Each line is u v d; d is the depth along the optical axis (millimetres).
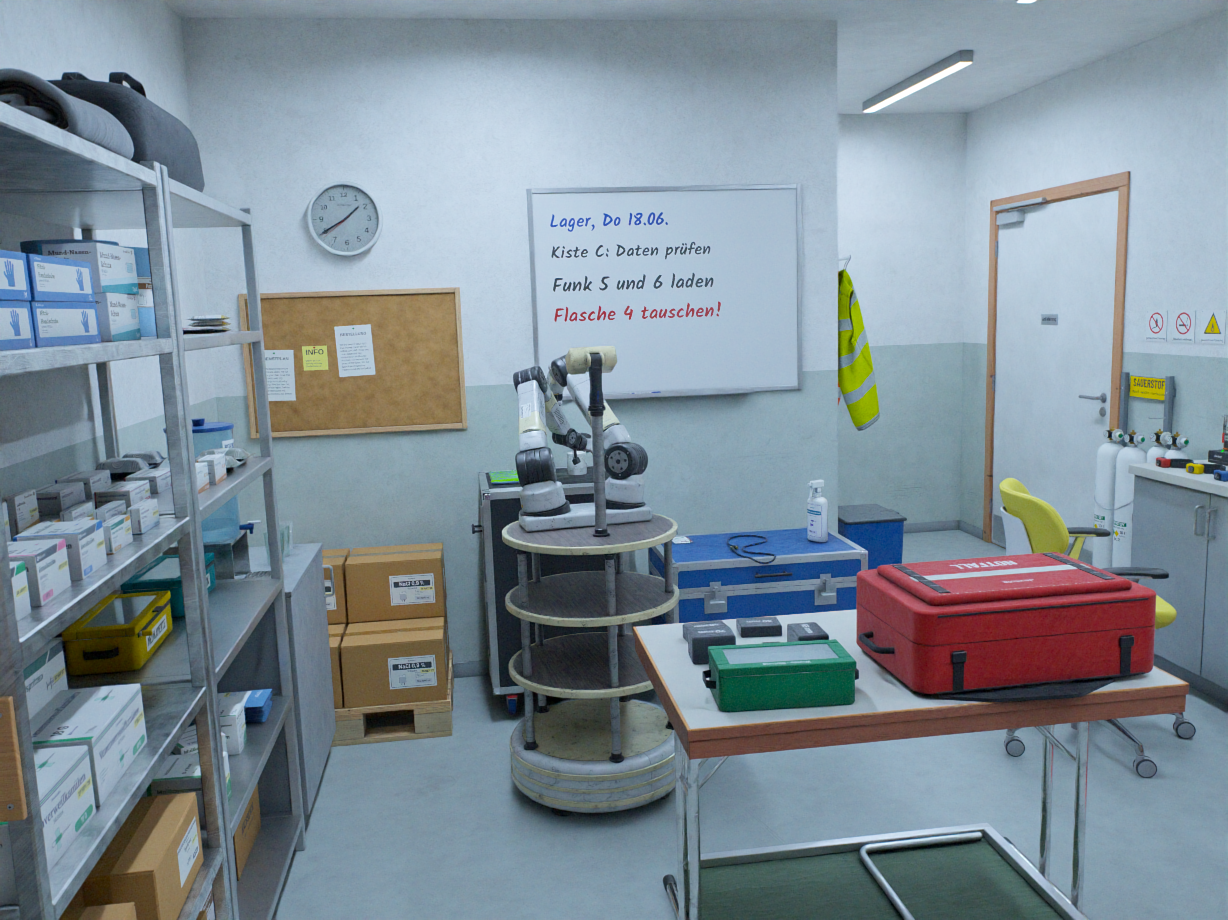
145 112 2163
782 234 4413
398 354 4251
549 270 4293
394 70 4102
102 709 1688
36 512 1961
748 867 2829
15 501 1876
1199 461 4277
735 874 2796
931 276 6734
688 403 4472
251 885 2679
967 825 2963
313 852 3063
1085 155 5386
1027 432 6098
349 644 3792
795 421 4554
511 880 2876
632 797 3162
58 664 2006
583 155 4256
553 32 4169
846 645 2559
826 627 2705
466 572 4439
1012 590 2229
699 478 4529
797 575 3969
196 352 3926
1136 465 4232
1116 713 2224
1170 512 4064
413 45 4099
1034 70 5419
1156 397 4912
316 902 2800
